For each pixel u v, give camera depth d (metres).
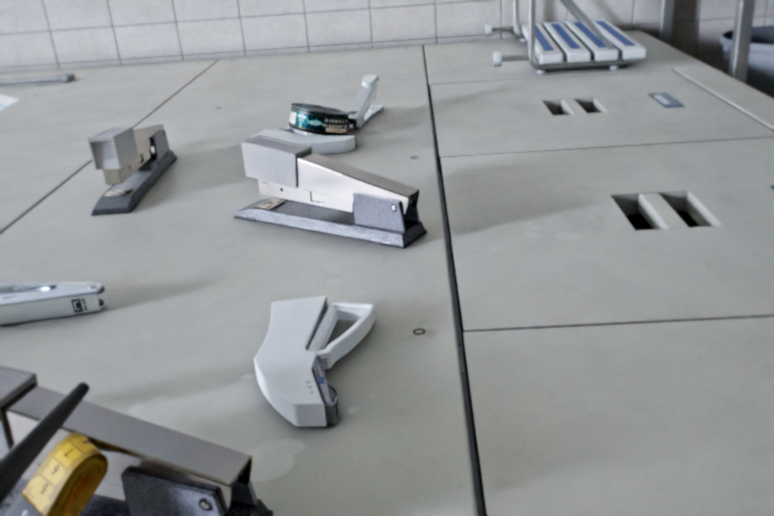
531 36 1.418
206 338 0.608
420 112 1.234
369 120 1.210
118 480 0.397
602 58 1.412
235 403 0.522
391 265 0.709
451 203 0.850
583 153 0.983
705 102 1.174
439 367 0.546
